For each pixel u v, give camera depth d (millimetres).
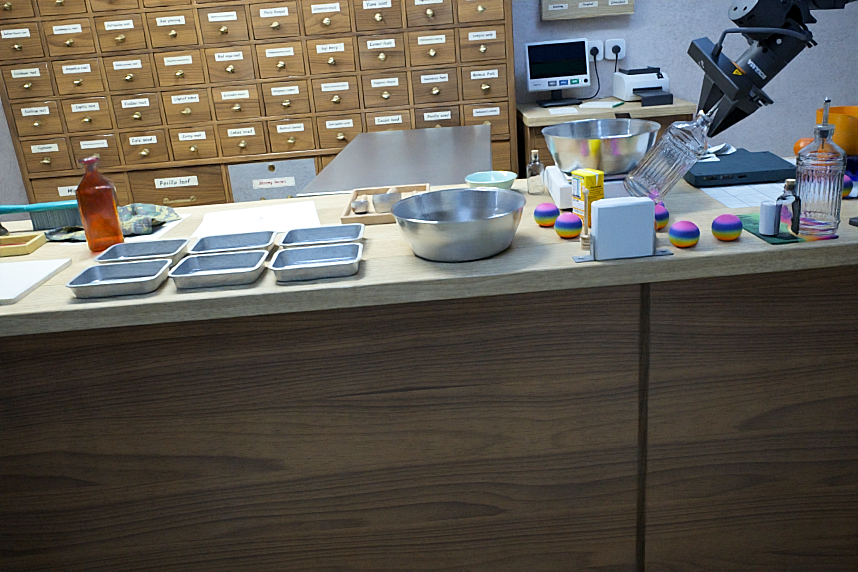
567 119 2923
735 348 1356
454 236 1284
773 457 1438
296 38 2883
